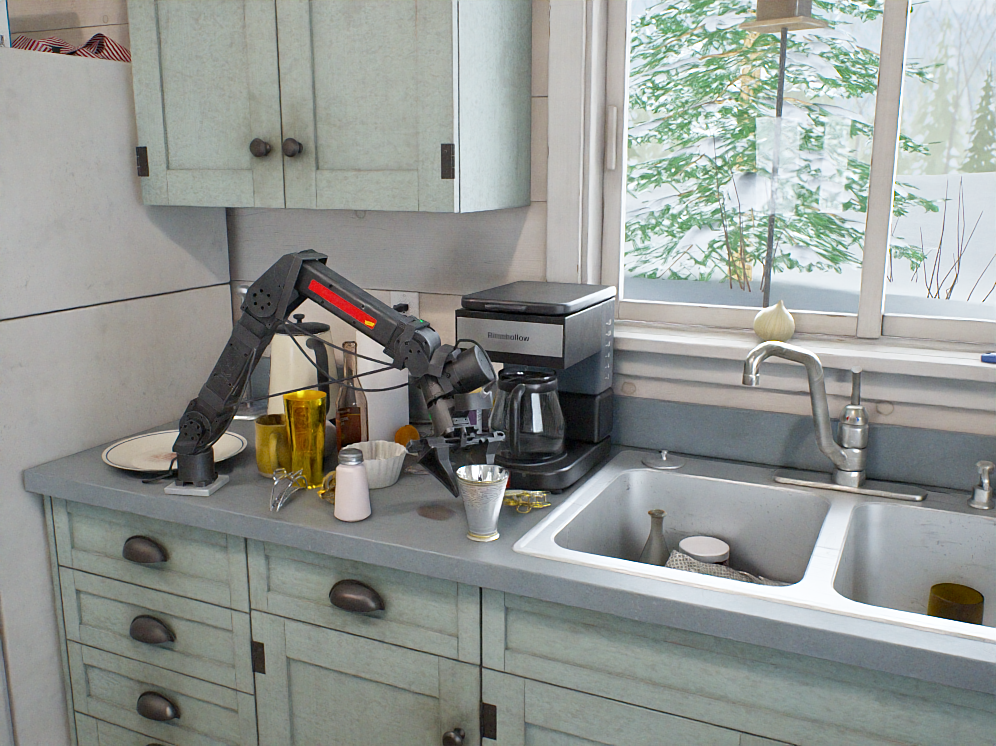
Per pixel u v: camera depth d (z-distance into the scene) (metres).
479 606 1.380
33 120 1.686
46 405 1.768
